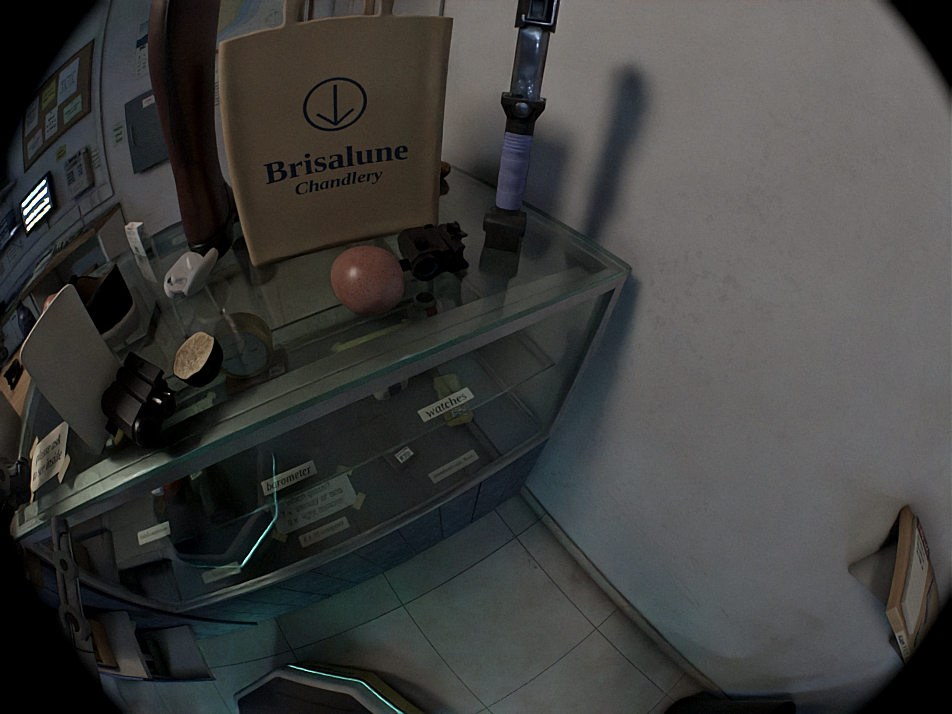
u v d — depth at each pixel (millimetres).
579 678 598
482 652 667
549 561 912
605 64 319
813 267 222
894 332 140
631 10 237
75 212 534
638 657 636
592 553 827
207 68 165
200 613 294
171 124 169
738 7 132
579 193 468
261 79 176
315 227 321
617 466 619
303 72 195
